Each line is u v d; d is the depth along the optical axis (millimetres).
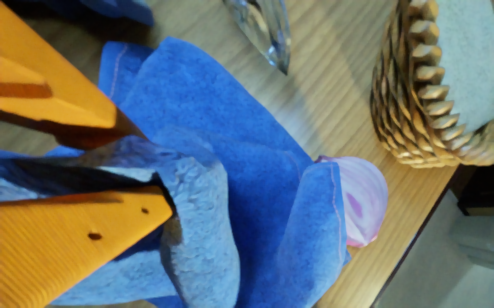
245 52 103
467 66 125
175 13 89
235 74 103
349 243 103
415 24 72
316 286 80
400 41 87
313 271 80
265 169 84
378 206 101
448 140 94
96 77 81
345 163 95
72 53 77
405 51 86
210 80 79
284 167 91
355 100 137
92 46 79
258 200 90
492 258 1382
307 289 78
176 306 102
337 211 78
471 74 128
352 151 143
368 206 101
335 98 130
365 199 100
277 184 93
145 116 74
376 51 138
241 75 104
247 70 105
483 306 2051
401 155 151
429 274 1514
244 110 88
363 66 135
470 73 127
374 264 172
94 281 53
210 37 96
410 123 109
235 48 101
